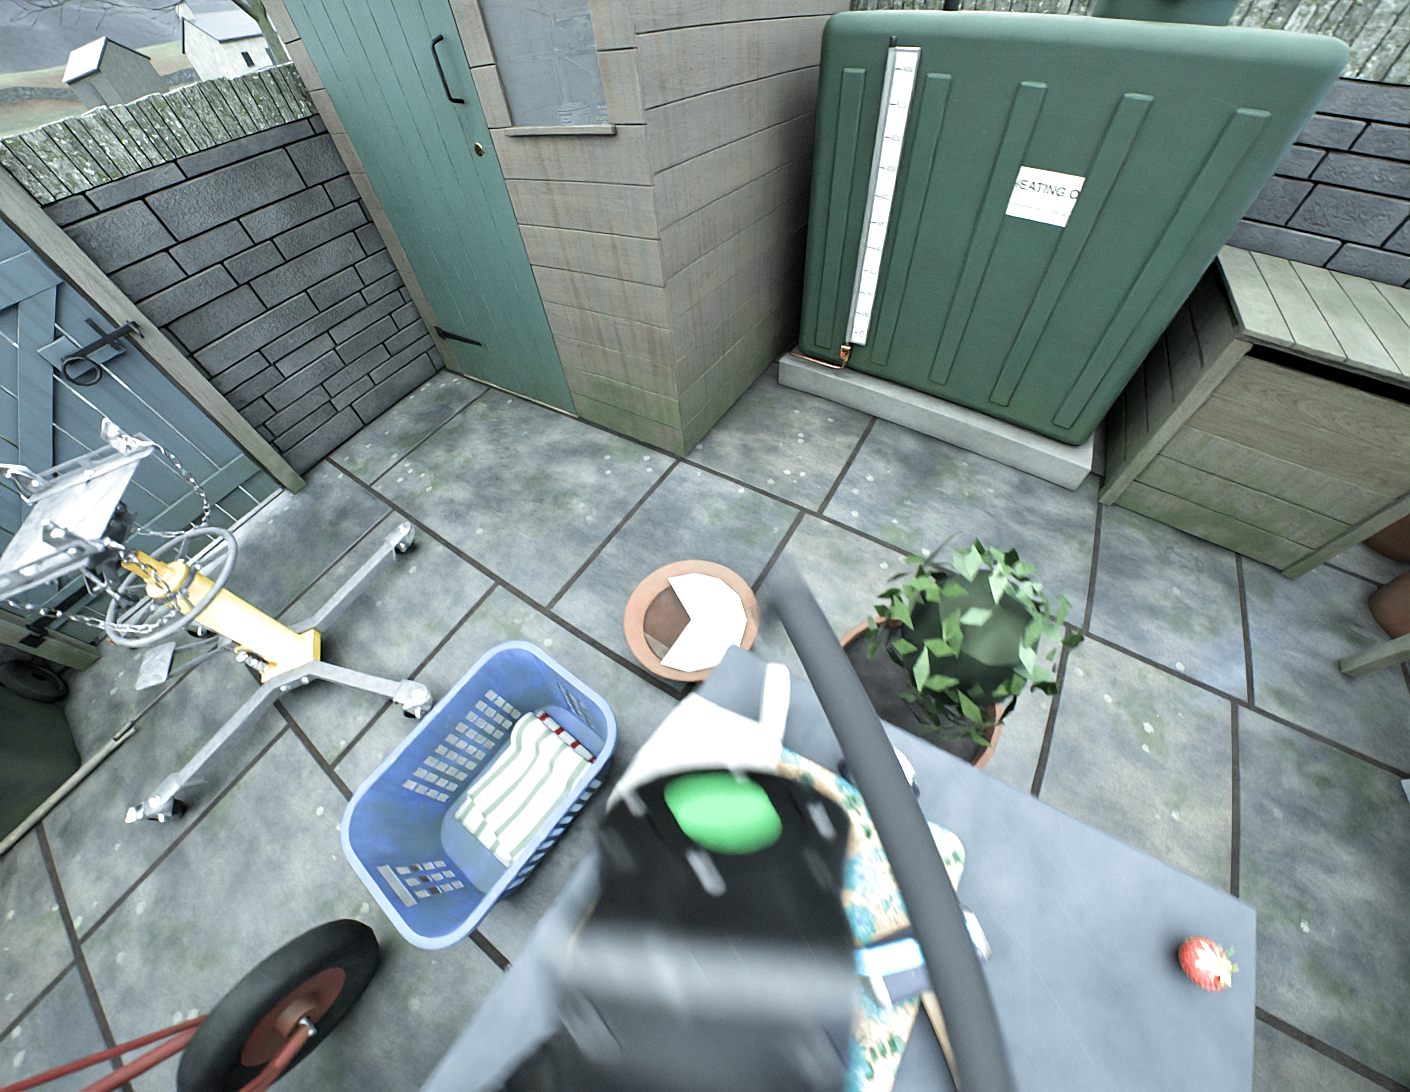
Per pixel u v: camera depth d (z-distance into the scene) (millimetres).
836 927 65
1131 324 1130
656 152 973
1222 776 964
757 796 106
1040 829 368
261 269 1477
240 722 1141
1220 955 276
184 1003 830
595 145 996
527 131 1036
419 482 1802
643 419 1714
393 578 1527
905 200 1245
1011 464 1620
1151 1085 257
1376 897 773
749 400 1935
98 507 755
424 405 2125
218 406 1472
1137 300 1084
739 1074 56
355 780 1131
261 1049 658
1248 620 1194
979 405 1595
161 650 1097
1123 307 1116
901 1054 288
